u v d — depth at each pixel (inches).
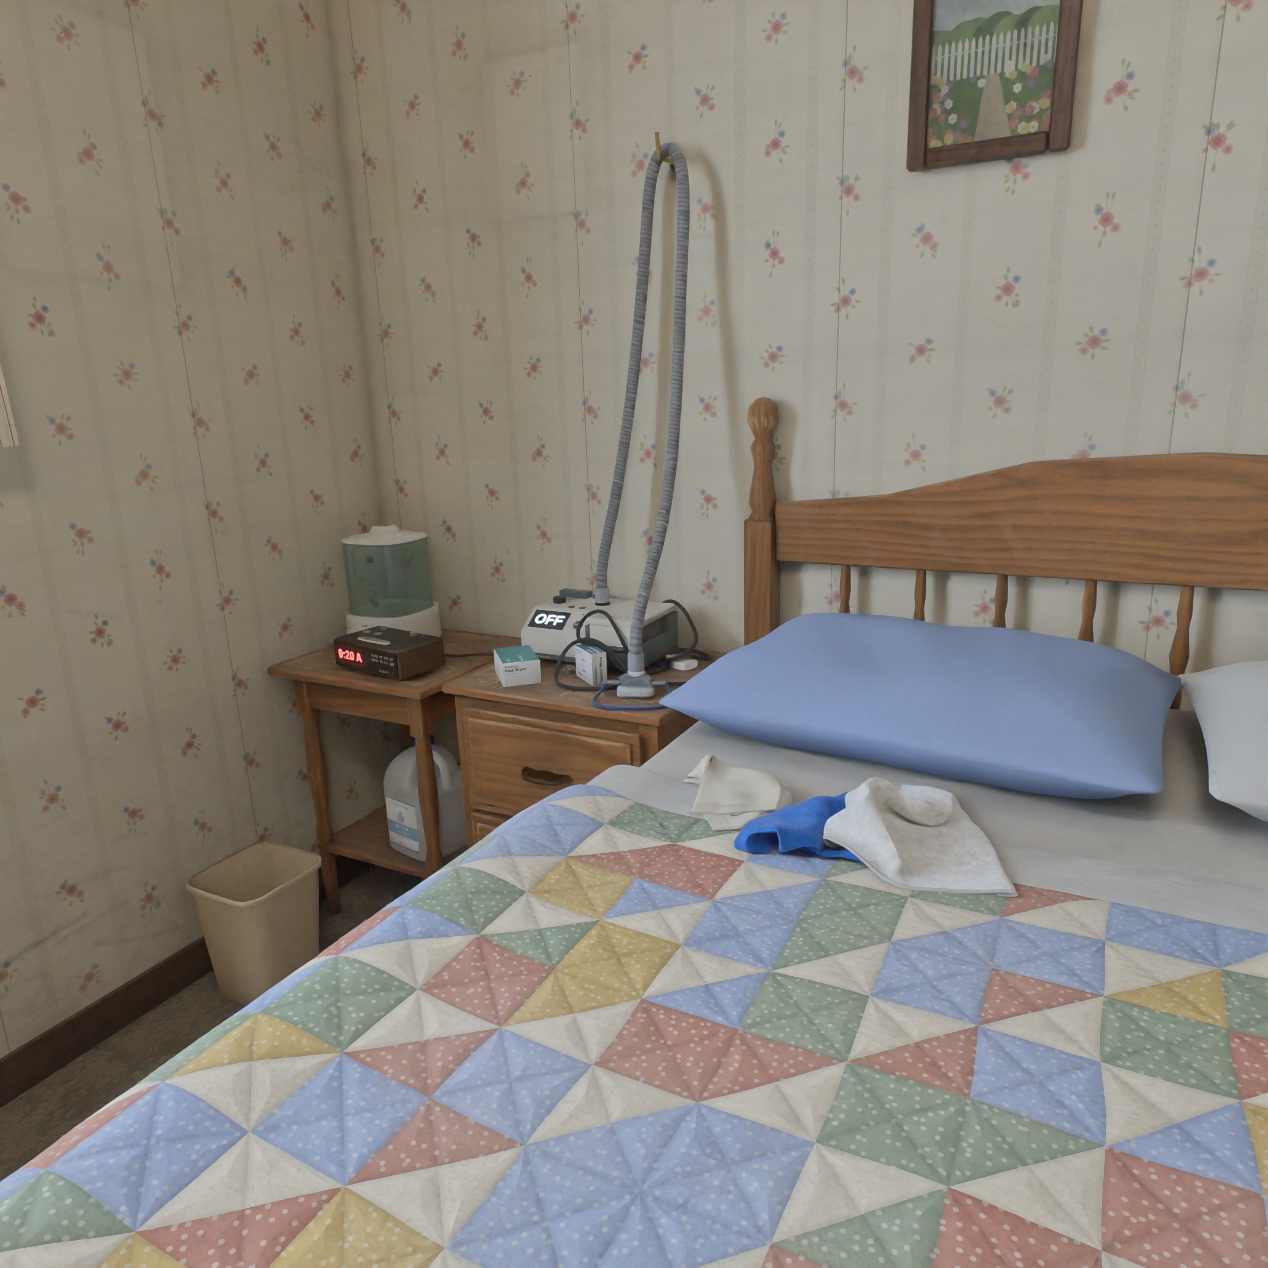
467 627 86.23
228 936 68.88
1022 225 57.45
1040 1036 27.75
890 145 59.81
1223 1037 27.52
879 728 46.54
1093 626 61.07
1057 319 57.79
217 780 74.37
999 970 30.83
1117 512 57.23
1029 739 43.09
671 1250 21.27
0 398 53.91
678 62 64.80
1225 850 39.53
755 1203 22.42
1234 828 41.39
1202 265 53.77
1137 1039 27.56
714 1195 22.68
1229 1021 28.18
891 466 64.62
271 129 73.29
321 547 81.67
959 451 62.31
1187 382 55.45
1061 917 33.70
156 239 65.71
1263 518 53.85
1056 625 62.12
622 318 71.40
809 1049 27.43
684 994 30.07
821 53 60.42
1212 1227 21.53
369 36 75.83
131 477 65.64
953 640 51.93
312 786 79.24
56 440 60.91
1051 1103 25.19
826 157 61.77
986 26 55.30
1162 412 56.40
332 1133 24.65
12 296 57.84
